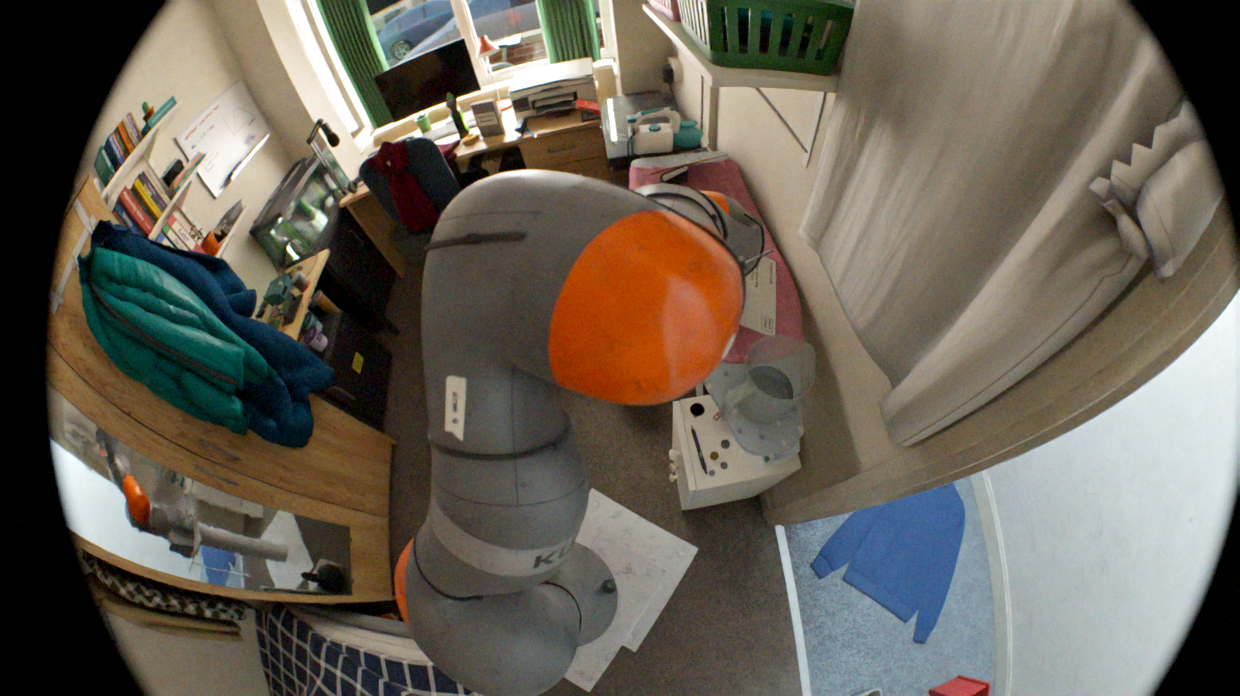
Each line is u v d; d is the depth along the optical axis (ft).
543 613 1.155
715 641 3.920
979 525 4.100
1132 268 0.309
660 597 4.211
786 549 4.398
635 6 3.844
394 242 6.344
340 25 3.114
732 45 1.274
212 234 2.312
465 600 0.926
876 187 1.312
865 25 0.911
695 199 1.134
